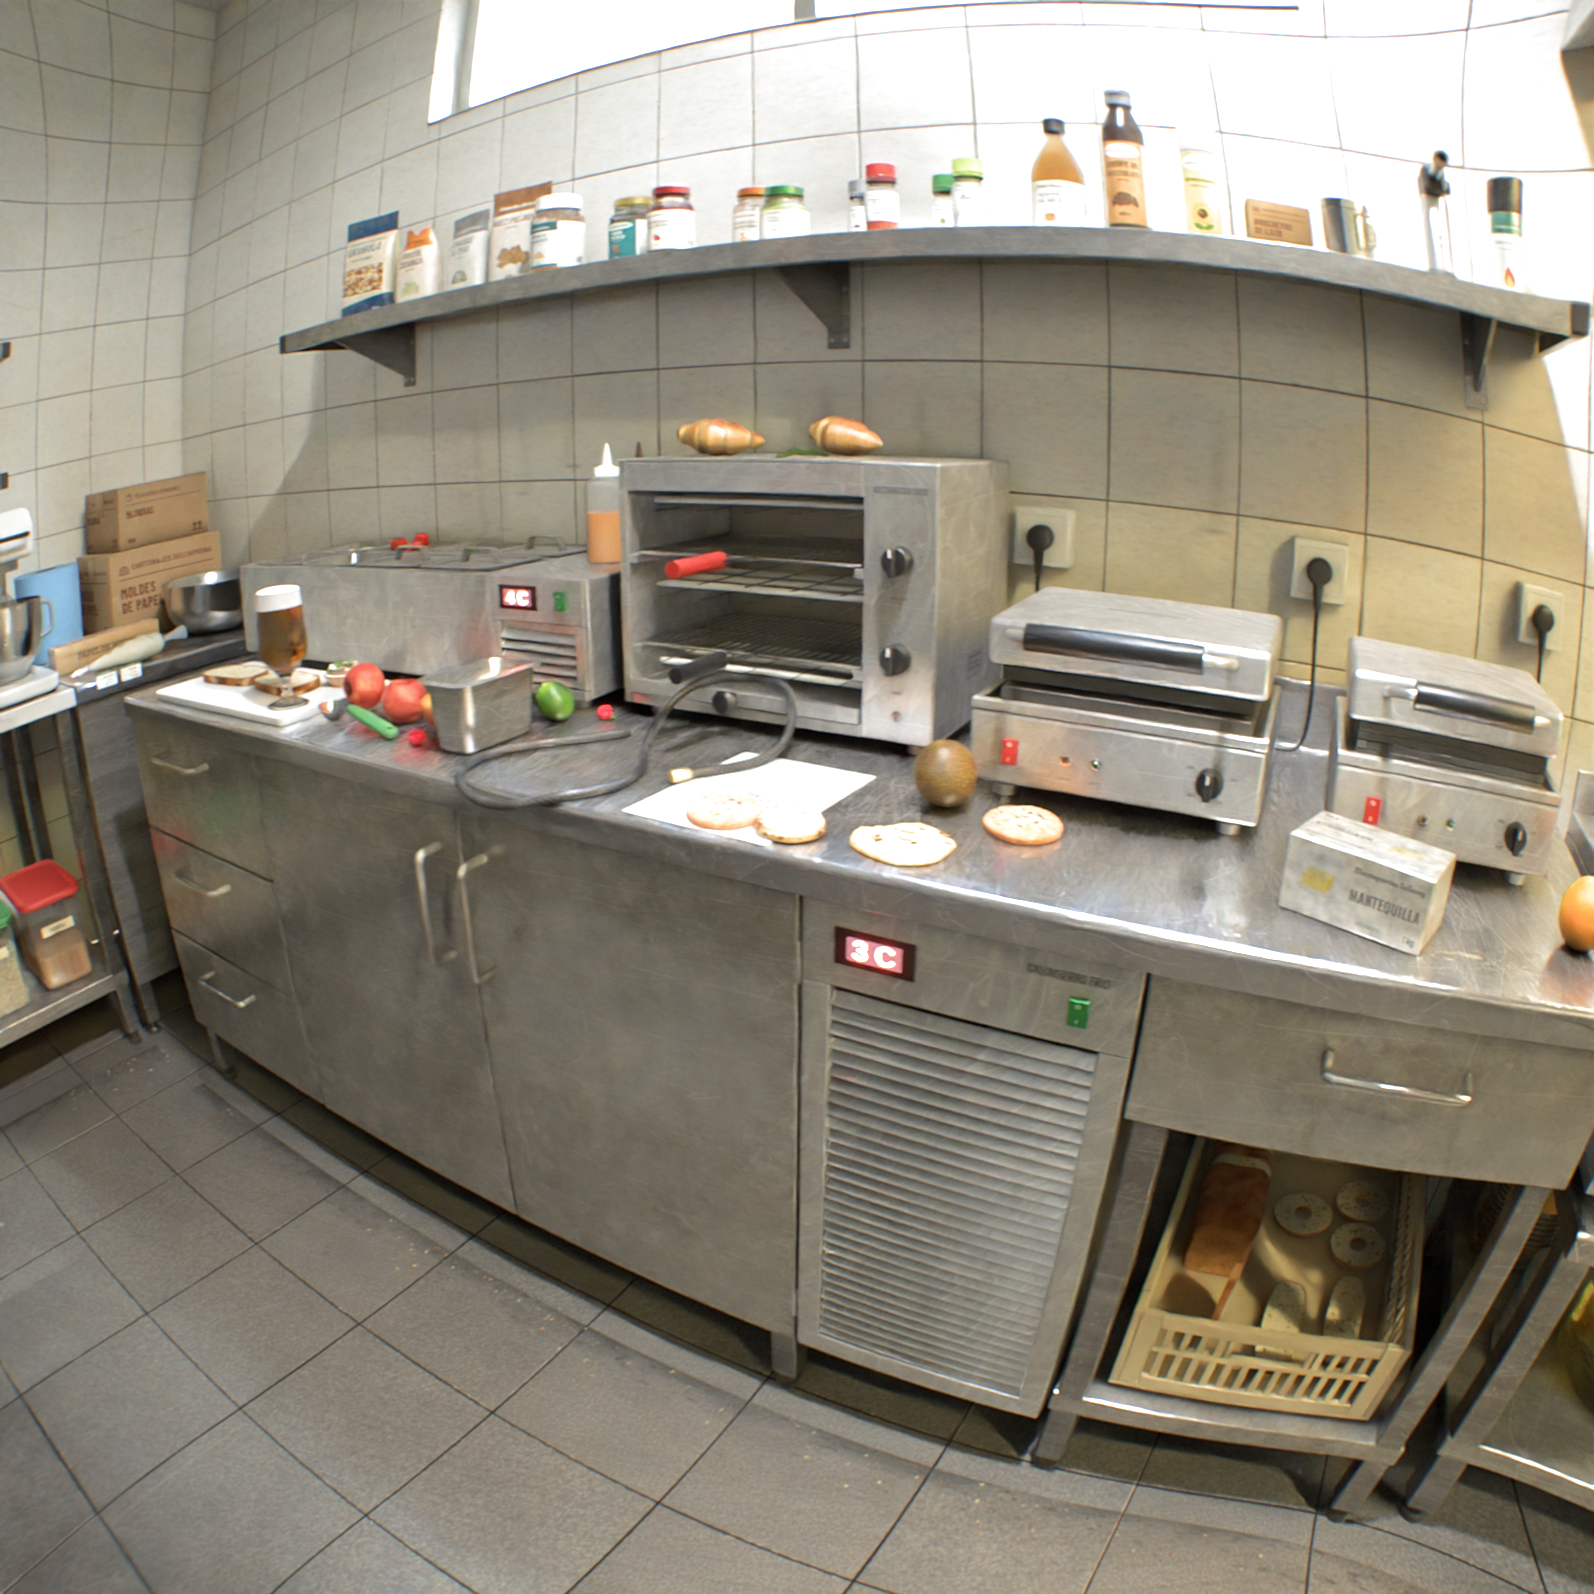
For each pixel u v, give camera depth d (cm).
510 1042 138.9
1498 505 112.7
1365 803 97.3
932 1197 110.9
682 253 136.8
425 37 179.4
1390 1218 128.4
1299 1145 85.8
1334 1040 81.8
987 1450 122.2
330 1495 106.2
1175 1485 108.6
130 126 204.9
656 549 146.2
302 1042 172.9
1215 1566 92.4
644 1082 127.2
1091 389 141.1
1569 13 84.9
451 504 210.6
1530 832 86.9
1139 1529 102.0
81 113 191.1
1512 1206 75.6
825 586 148.0
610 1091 131.1
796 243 128.1
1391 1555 88.4
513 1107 143.4
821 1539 108.0
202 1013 196.3
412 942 144.2
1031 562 150.0
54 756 241.8
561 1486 116.0
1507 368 104.7
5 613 167.8
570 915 125.1
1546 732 85.7
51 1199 153.6
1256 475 132.4
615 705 159.8
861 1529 109.5
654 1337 146.8
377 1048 158.6
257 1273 149.8
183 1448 107.1
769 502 140.7
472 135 181.3
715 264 134.8
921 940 101.2
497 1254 163.3
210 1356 127.5
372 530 225.6
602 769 130.8
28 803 234.8
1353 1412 92.5
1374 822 96.7
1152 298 131.9
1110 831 110.0
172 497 236.5
